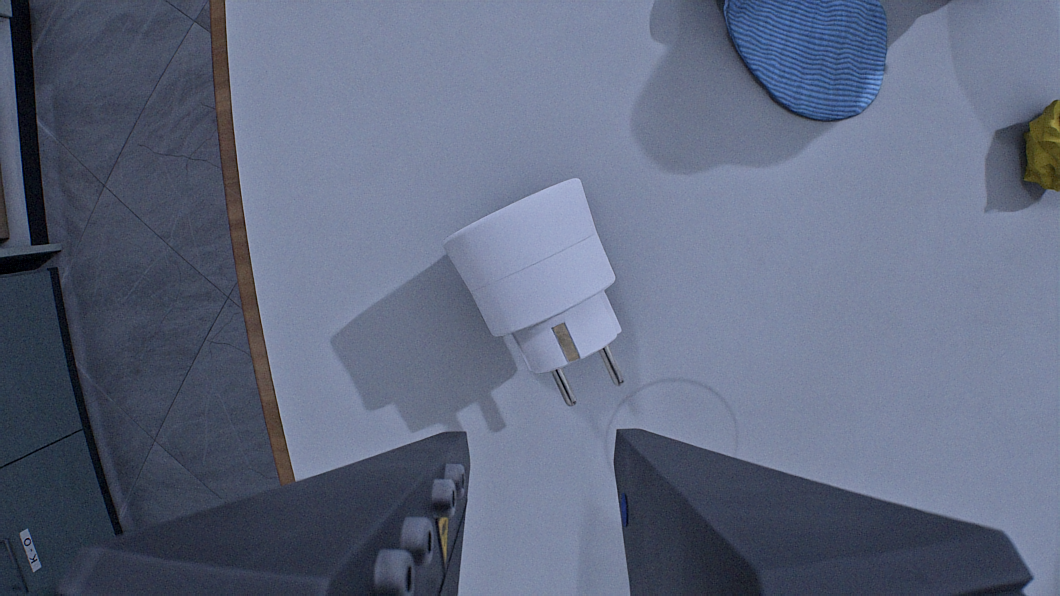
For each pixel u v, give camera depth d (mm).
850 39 227
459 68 253
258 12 256
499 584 287
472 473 279
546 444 274
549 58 249
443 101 255
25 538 1036
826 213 249
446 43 252
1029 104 230
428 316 270
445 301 268
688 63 245
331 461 284
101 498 1299
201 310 1263
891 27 233
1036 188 236
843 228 249
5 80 1117
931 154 240
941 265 247
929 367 254
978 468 258
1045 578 263
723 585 51
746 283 256
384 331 272
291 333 276
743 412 264
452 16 250
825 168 246
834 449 263
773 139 246
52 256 1284
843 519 53
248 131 264
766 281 255
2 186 1152
